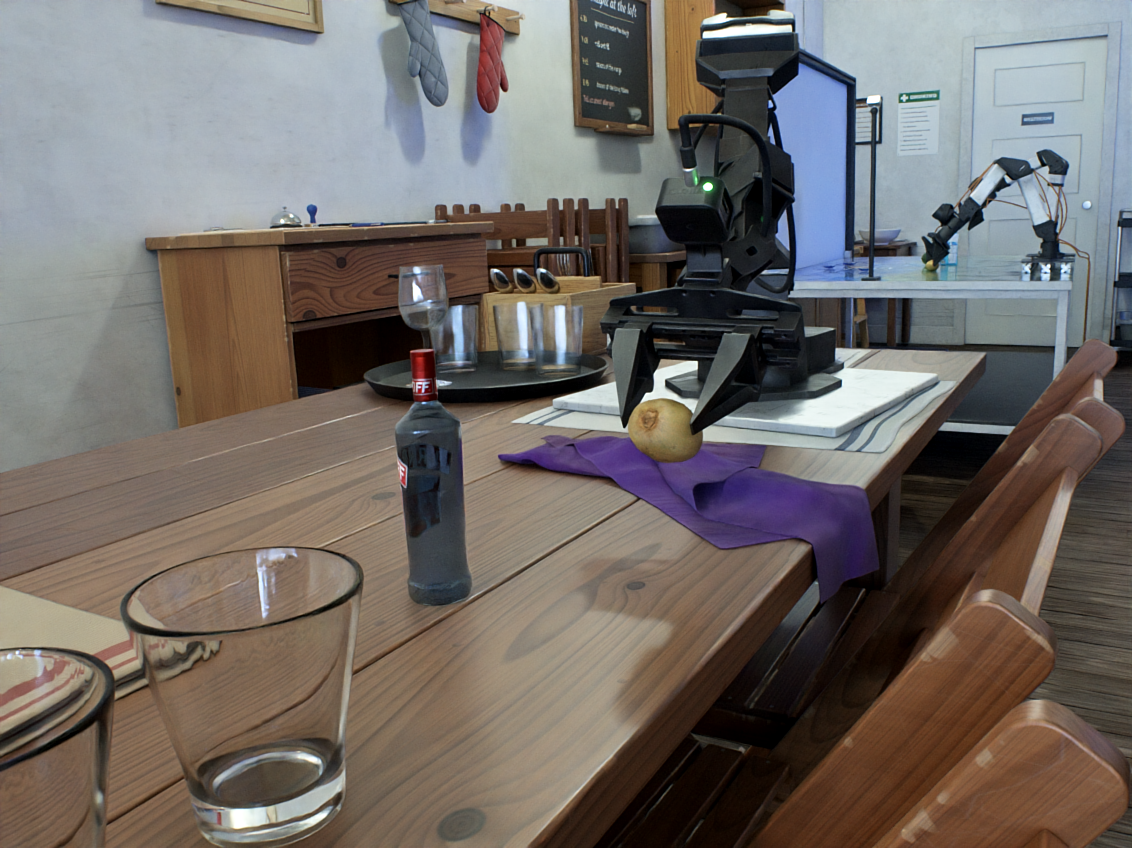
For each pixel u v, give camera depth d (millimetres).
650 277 3531
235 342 2172
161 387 2311
